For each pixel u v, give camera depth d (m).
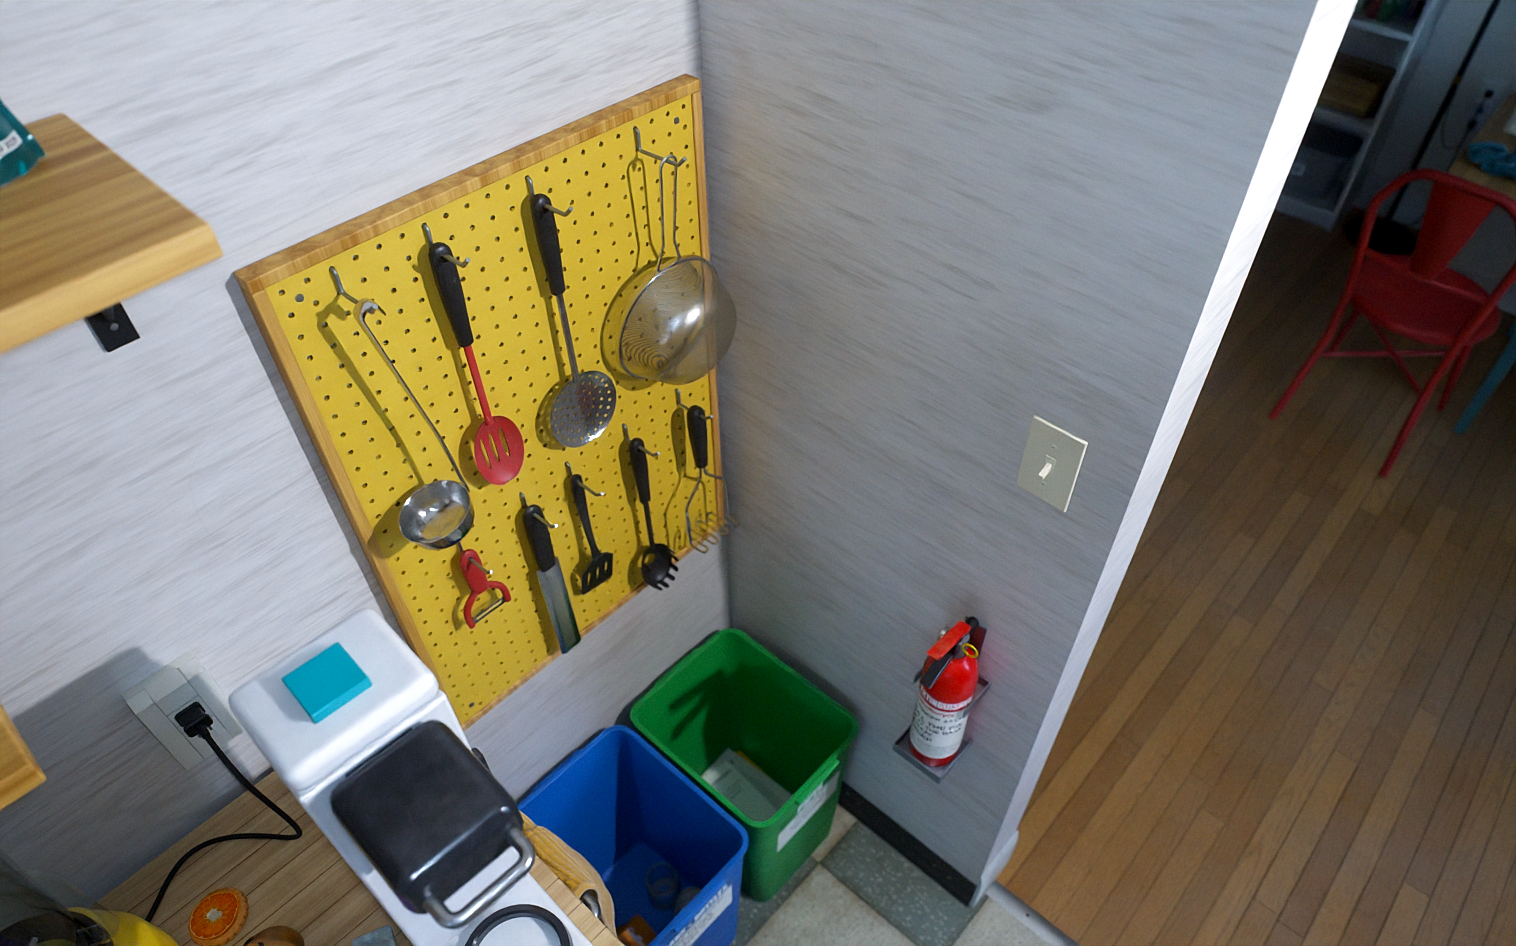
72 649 0.907
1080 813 2.086
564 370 1.205
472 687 1.383
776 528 1.640
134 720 0.999
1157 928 1.916
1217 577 2.543
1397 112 3.610
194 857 1.085
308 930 1.031
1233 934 1.907
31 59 0.663
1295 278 3.519
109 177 0.623
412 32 0.865
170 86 0.738
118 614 0.926
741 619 1.931
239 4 0.746
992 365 1.105
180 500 0.918
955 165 0.987
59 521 0.838
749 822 1.623
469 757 0.744
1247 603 2.483
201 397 0.884
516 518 1.275
